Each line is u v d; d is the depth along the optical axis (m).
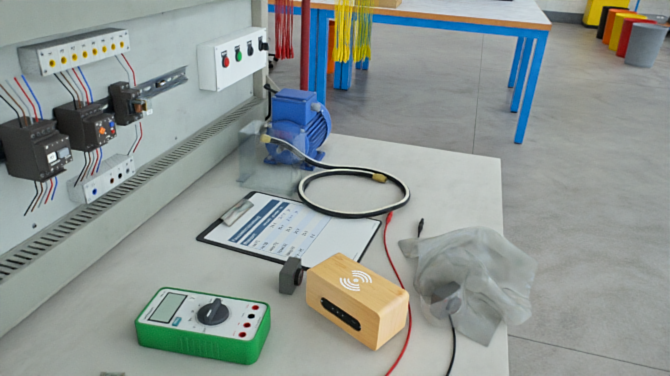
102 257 0.898
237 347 0.678
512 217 2.634
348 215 1.049
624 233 2.548
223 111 1.316
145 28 0.948
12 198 0.723
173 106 1.085
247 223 1.019
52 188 0.793
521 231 2.510
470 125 3.921
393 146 1.450
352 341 0.745
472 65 5.839
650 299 2.074
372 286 0.749
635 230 2.581
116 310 0.777
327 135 1.355
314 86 3.844
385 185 1.220
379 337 0.716
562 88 5.108
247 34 1.273
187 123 1.152
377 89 4.703
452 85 4.980
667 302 2.062
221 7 1.213
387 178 1.245
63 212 0.824
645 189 3.035
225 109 1.325
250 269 0.889
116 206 0.869
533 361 1.729
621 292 2.105
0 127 0.670
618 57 6.761
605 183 3.082
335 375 0.686
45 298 0.778
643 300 2.065
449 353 0.734
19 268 0.697
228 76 1.207
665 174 3.258
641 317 1.968
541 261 2.281
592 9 8.906
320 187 1.191
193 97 1.158
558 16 9.551
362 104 4.259
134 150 0.941
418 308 0.820
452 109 4.269
